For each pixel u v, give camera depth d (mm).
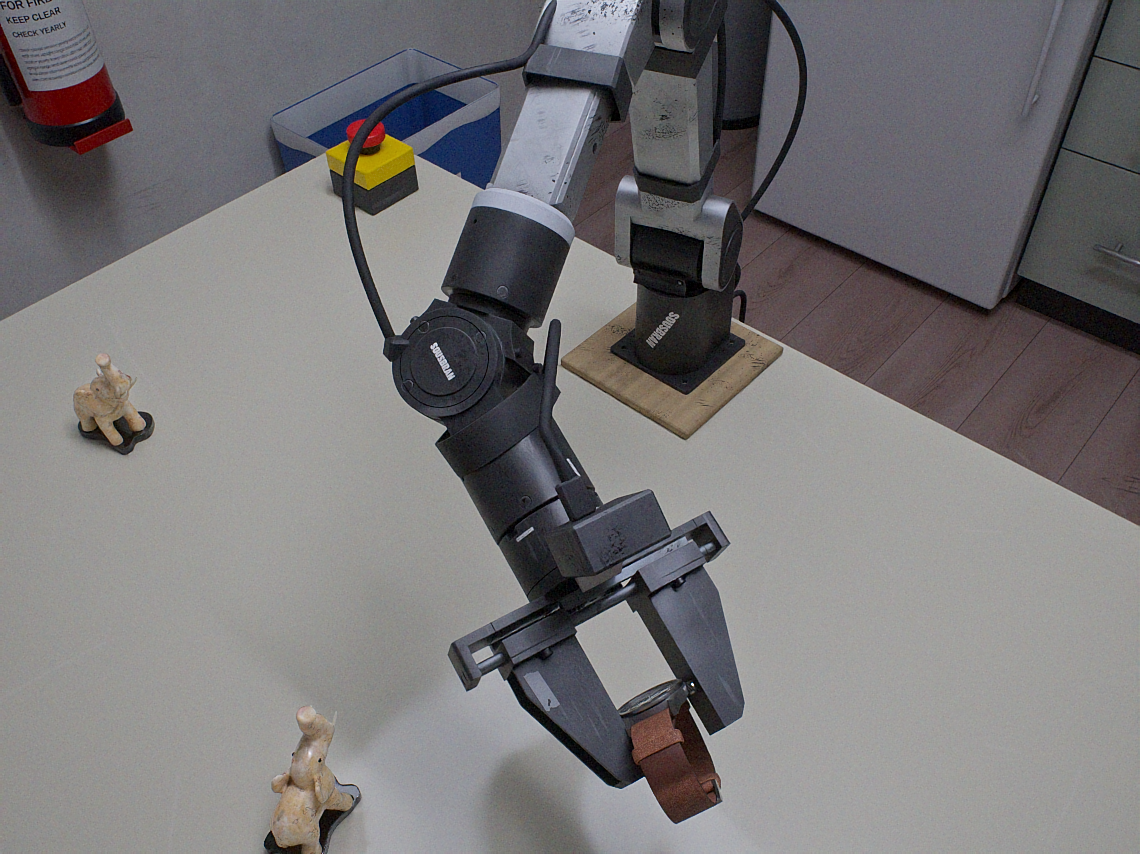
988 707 707
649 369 931
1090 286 2003
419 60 2095
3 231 1664
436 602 777
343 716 713
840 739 693
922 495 839
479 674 480
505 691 724
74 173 1710
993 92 1863
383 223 1121
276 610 775
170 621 770
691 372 927
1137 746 685
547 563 499
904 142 2039
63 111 1500
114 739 705
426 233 1106
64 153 1682
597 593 508
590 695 485
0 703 726
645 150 761
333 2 1943
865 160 2121
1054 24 1687
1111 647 737
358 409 922
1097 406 1988
